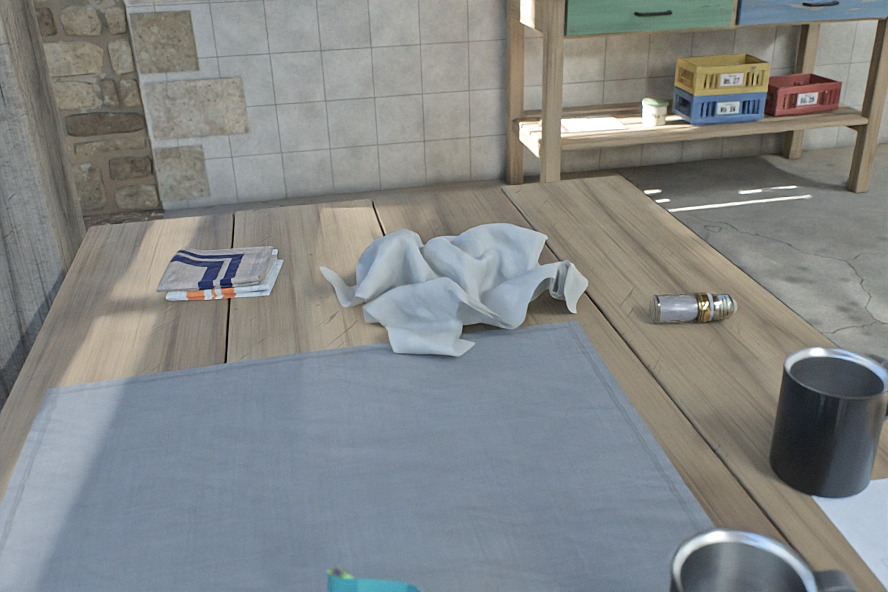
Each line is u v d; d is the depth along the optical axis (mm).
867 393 609
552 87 3013
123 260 1010
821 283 2738
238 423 697
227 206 3515
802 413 582
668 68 3710
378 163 3605
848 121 3340
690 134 3215
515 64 3449
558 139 3102
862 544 558
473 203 1161
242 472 639
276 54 3327
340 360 785
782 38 3768
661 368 762
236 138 3431
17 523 594
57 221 1193
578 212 1120
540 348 798
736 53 3750
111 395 741
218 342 824
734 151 3956
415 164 3643
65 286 947
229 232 1084
